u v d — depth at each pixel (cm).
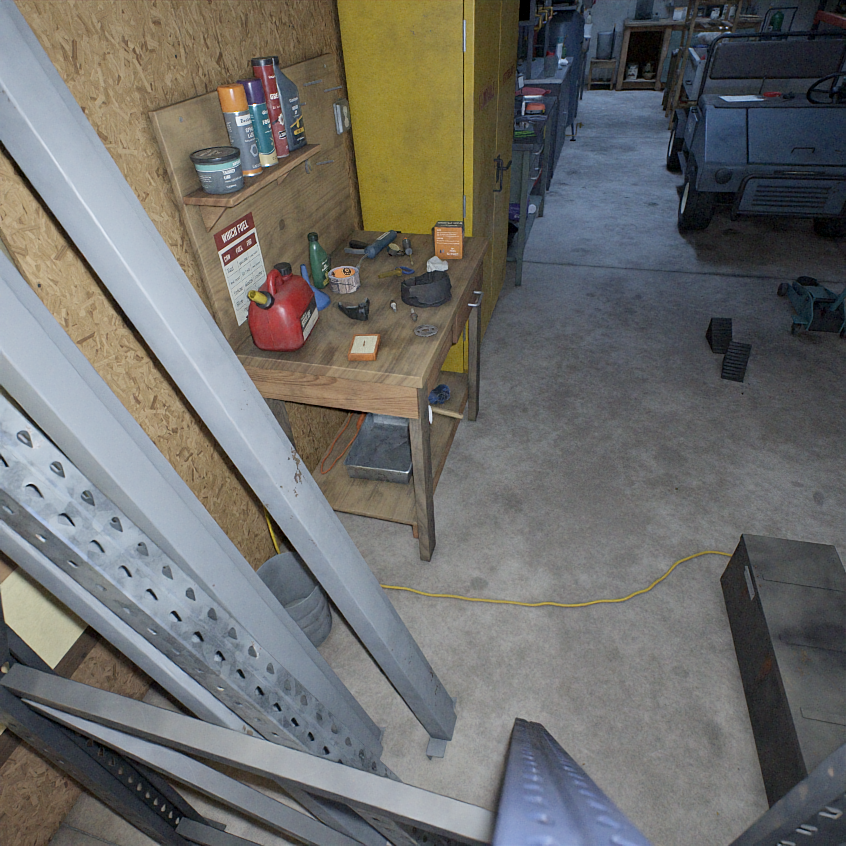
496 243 301.8
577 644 178.1
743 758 150.8
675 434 253.1
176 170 129.2
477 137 217.1
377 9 192.3
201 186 138.2
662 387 280.9
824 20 738.6
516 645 178.9
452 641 181.1
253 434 94.7
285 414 186.8
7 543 71.7
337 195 212.9
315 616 173.3
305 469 110.1
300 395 165.6
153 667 87.6
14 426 63.9
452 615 188.3
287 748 71.1
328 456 221.2
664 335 318.8
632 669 171.0
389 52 199.7
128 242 76.4
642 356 303.4
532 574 199.3
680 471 235.0
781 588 160.9
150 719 74.8
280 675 91.0
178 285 83.5
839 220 362.0
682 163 477.5
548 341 320.1
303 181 186.5
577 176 558.2
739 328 320.6
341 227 220.4
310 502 107.0
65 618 138.9
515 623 184.9
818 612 154.6
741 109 386.2
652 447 247.2
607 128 706.5
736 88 472.5
